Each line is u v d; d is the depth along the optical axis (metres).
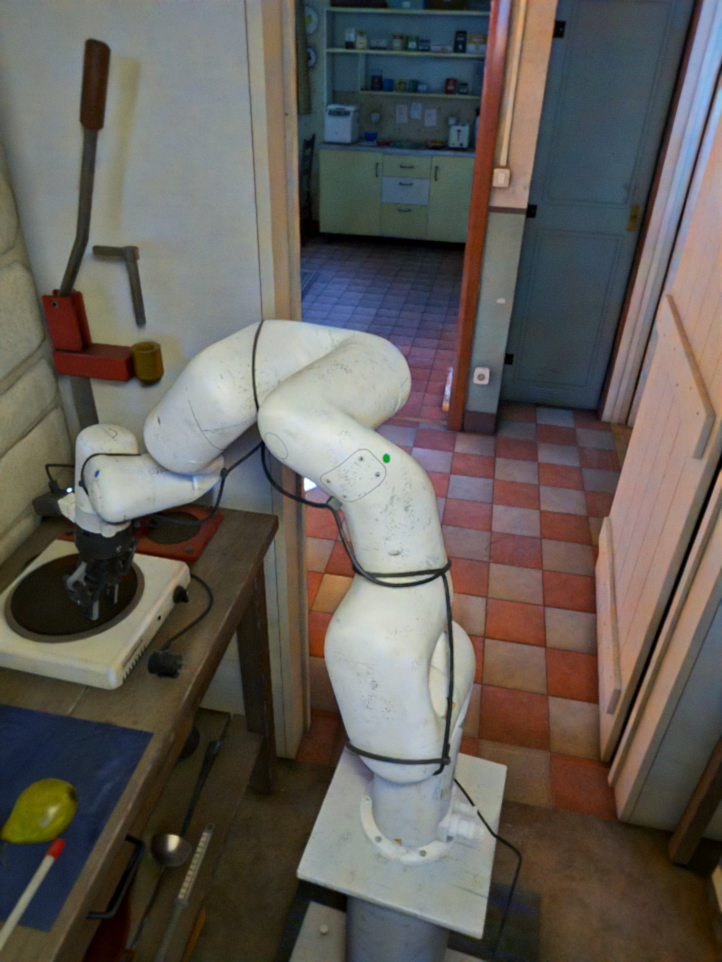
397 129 6.267
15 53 1.051
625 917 1.569
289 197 1.181
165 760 1.033
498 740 1.956
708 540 1.383
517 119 2.716
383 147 5.969
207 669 1.078
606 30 2.827
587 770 1.883
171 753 1.053
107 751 0.920
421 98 6.098
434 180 6.017
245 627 1.470
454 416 3.443
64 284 1.068
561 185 3.164
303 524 1.567
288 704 1.764
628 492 2.158
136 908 1.324
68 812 0.802
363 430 0.553
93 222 1.172
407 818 0.788
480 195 2.875
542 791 1.827
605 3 2.781
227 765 1.587
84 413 1.185
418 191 6.090
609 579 2.145
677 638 1.492
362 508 0.579
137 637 1.023
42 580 1.093
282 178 1.144
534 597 2.463
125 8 0.990
